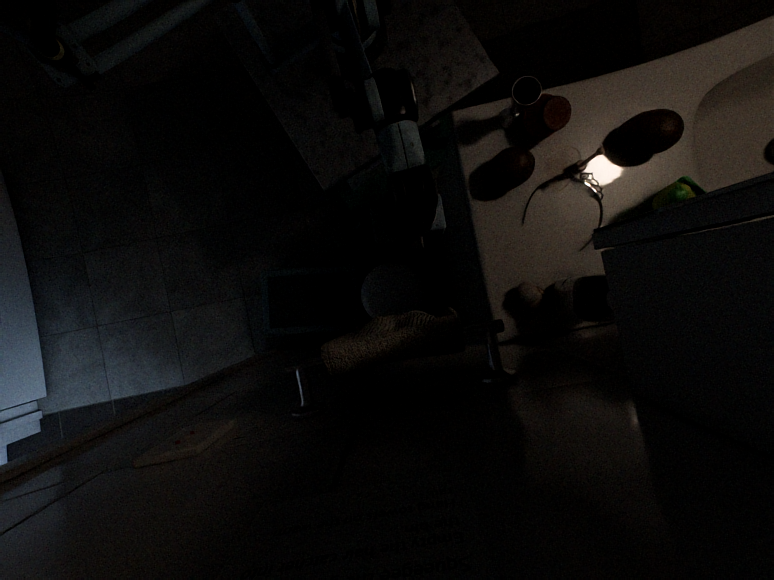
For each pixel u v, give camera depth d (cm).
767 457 28.1
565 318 82.8
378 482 32.7
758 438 28.0
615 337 69.3
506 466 31.2
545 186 83.2
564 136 83.1
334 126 102.4
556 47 166.0
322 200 171.6
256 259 173.0
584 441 32.9
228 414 68.8
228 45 174.2
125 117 176.4
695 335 30.3
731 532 21.9
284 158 172.6
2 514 47.4
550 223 83.1
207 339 173.8
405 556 22.8
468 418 43.3
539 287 80.2
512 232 83.5
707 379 30.3
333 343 57.0
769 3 163.5
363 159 101.9
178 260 174.8
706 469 26.9
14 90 178.5
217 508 34.0
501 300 83.5
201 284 174.1
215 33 174.5
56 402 177.0
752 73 86.3
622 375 48.8
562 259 82.9
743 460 27.7
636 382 39.5
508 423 39.7
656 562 20.2
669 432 32.2
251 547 26.9
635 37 164.0
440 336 54.9
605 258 40.3
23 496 51.1
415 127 46.6
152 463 49.3
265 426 56.4
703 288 28.6
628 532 22.1
